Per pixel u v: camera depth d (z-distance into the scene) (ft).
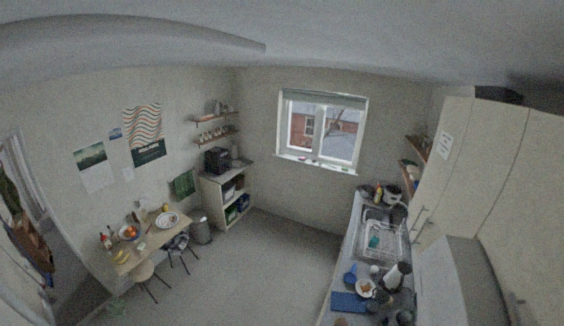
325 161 7.907
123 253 3.726
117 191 4.249
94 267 3.317
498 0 0.264
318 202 8.384
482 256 0.771
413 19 0.964
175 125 5.976
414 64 2.561
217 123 8.046
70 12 0.457
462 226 1.231
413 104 5.218
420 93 4.966
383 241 4.470
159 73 4.774
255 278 6.140
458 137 1.669
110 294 3.886
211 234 8.031
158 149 5.511
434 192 2.119
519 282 0.326
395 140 5.952
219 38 1.991
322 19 1.467
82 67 2.082
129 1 0.716
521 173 0.588
